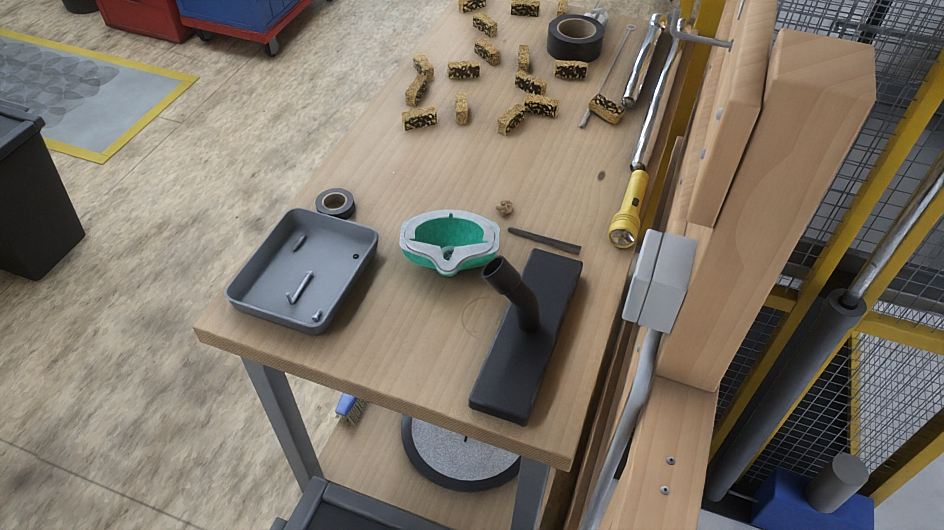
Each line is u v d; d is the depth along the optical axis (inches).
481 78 53.45
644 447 26.27
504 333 35.88
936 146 98.08
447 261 40.13
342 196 43.53
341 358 36.25
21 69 108.80
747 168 19.56
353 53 112.66
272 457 65.85
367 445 59.17
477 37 57.42
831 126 17.73
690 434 26.64
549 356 35.05
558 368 35.96
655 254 25.26
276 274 39.85
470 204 44.08
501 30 58.20
